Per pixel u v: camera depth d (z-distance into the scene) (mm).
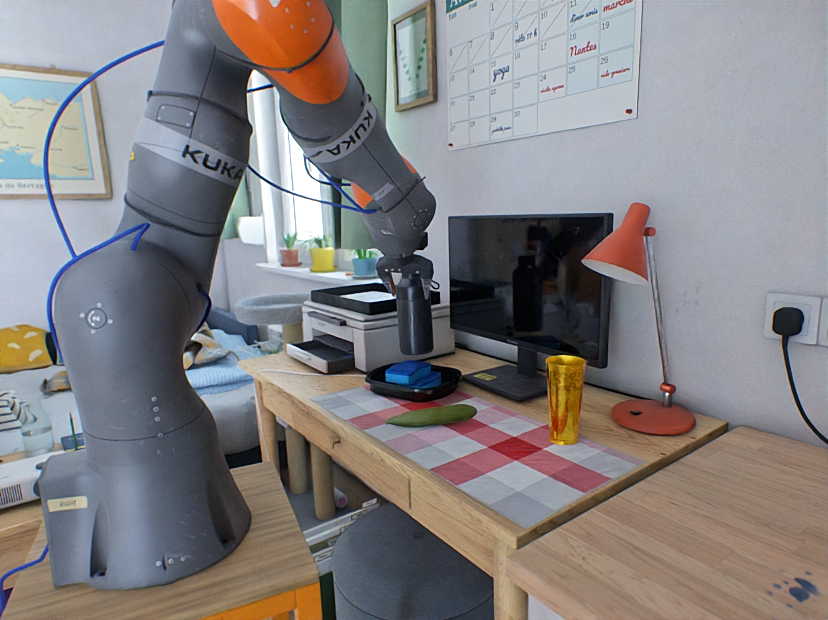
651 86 1045
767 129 896
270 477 979
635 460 860
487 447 924
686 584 577
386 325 1371
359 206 924
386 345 1379
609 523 693
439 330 1479
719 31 934
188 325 714
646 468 843
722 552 628
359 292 1711
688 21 973
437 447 929
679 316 1067
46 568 740
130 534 695
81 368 641
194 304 725
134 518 696
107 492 699
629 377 1179
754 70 899
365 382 1305
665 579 586
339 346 1449
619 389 1204
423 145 1647
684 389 1080
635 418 982
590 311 1031
